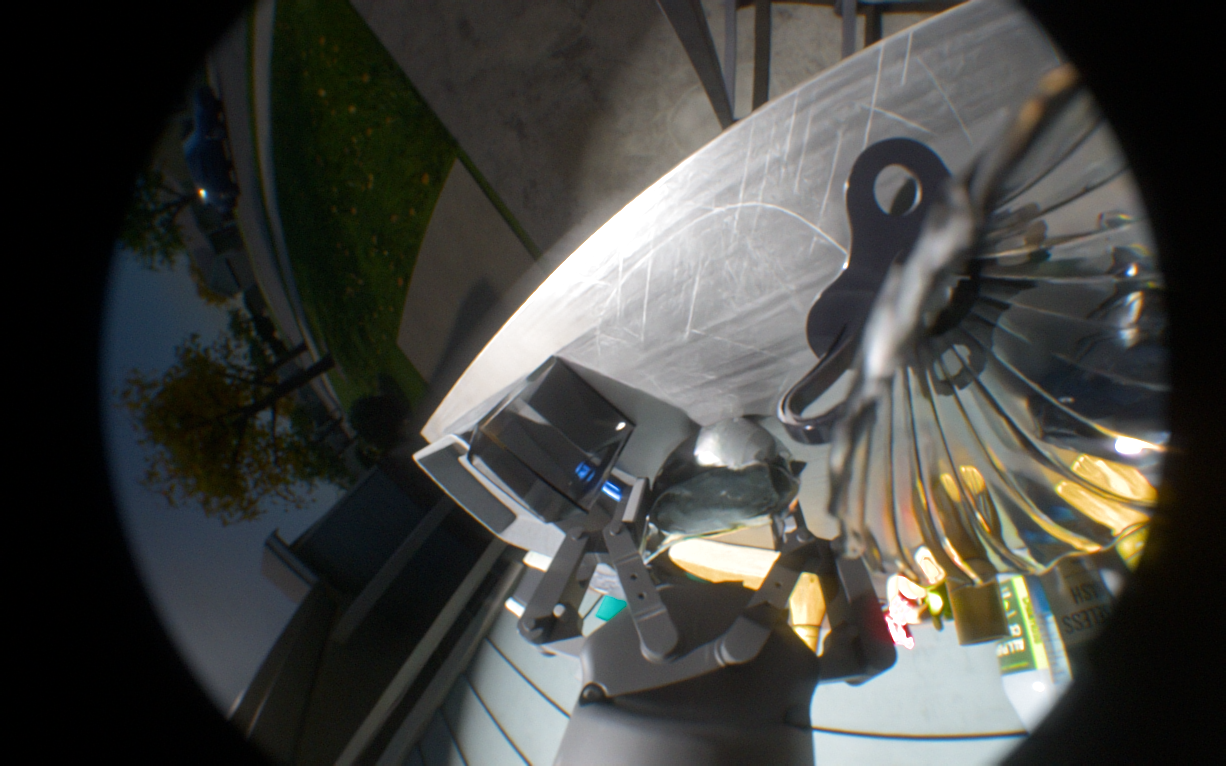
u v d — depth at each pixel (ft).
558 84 2.207
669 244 0.392
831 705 0.598
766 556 0.768
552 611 0.273
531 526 1.497
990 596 0.183
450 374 6.844
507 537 1.546
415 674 1.604
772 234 0.328
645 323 0.488
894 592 0.509
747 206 0.320
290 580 5.297
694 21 0.485
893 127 0.183
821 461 0.507
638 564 0.321
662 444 0.660
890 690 0.498
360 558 7.651
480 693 1.436
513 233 3.612
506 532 1.586
